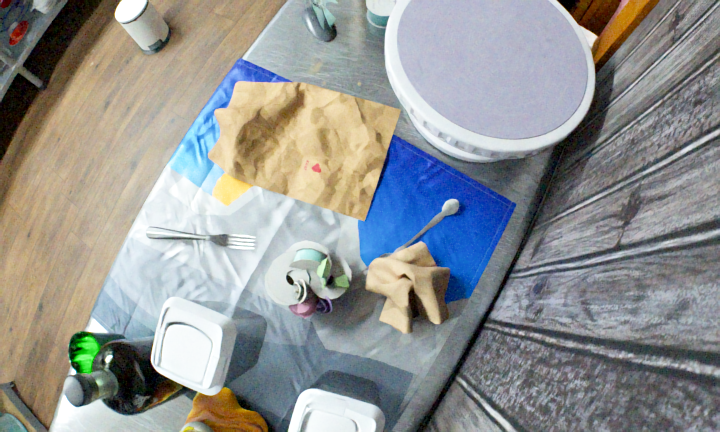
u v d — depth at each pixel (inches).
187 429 21.39
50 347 57.74
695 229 9.07
